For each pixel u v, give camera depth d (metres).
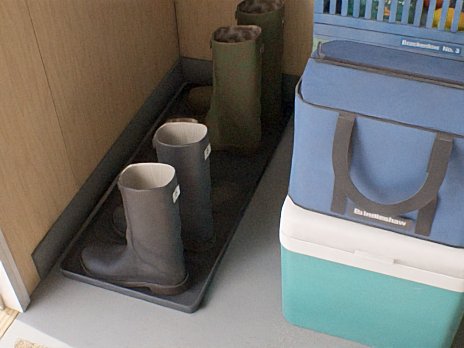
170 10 1.903
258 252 1.563
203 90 1.958
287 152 1.825
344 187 1.076
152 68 1.871
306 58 1.882
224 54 1.598
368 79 1.048
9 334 1.418
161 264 1.405
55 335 1.413
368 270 1.197
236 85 1.650
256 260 1.545
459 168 1.005
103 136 1.677
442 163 0.985
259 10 1.755
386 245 1.139
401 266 1.156
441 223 1.085
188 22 1.946
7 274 1.369
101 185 1.702
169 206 1.283
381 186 1.085
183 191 1.435
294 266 1.267
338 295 1.280
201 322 1.424
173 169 1.276
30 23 1.288
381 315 1.275
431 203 1.069
